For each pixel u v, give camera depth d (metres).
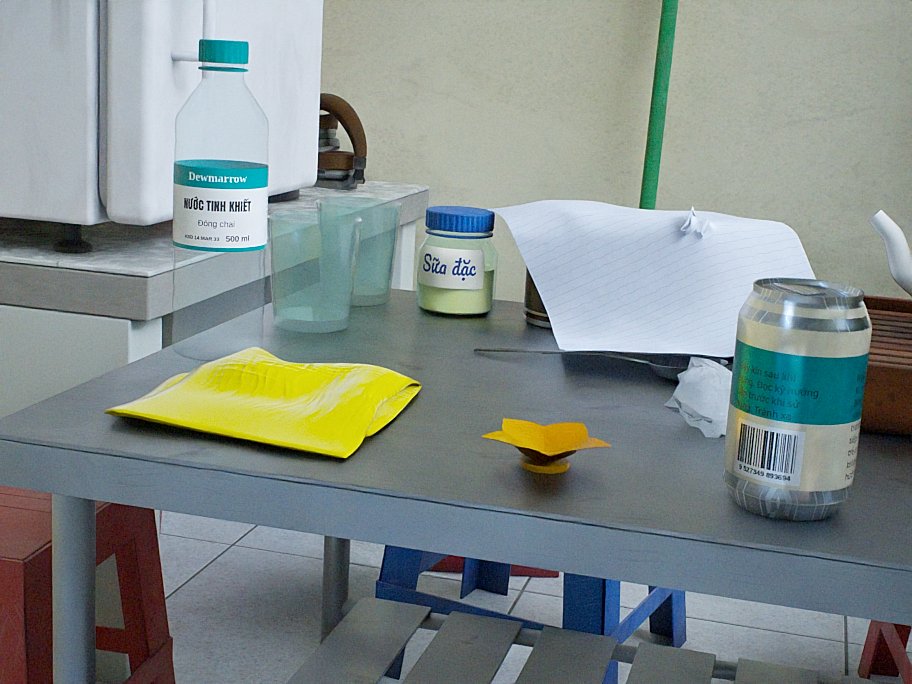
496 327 1.119
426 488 0.709
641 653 1.206
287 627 1.600
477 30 2.233
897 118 2.089
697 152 2.177
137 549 1.250
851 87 2.098
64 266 1.358
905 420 0.854
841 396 0.673
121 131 1.336
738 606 1.738
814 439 0.675
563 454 0.745
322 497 0.714
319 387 0.854
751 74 2.133
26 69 1.350
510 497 0.703
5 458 0.761
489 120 2.255
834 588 0.652
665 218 1.085
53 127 1.354
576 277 1.099
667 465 0.773
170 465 0.734
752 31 2.120
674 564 0.671
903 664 1.379
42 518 1.141
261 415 0.797
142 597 1.262
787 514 0.689
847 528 0.686
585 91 2.205
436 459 0.759
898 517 0.707
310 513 0.718
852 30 2.082
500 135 2.255
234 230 0.928
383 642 1.198
